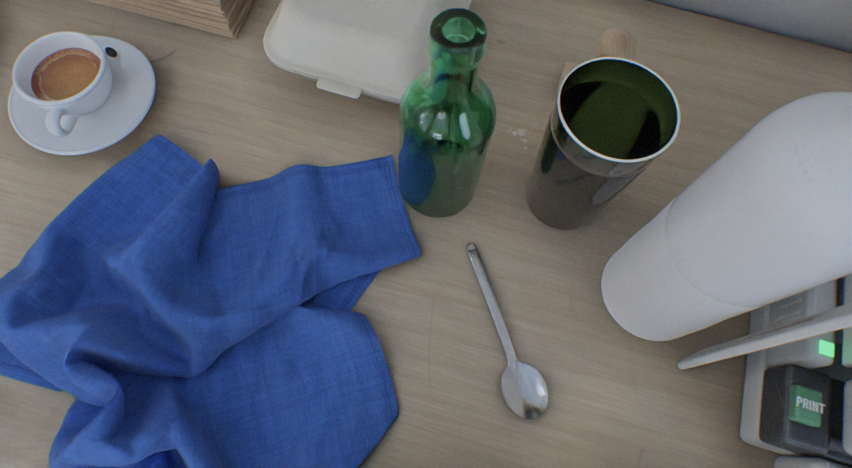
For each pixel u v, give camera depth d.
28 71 0.440
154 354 0.382
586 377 0.408
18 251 0.433
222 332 0.380
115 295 0.419
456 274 0.435
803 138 0.224
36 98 0.431
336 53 0.435
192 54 0.503
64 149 0.444
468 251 0.439
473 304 0.426
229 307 0.392
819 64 0.517
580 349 0.416
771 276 0.260
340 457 0.377
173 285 0.395
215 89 0.491
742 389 0.408
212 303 0.398
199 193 0.418
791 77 0.511
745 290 0.282
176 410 0.354
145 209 0.443
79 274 0.419
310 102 0.488
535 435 0.393
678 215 0.305
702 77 0.508
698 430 0.397
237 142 0.472
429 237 0.445
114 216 0.436
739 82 0.507
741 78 0.509
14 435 0.385
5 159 0.461
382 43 0.422
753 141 0.244
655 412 0.401
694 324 0.352
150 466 0.364
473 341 0.416
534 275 0.436
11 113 0.454
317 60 0.445
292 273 0.398
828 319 0.265
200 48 0.506
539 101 0.494
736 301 0.297
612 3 0.537
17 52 0.499
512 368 0.407
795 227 0.228
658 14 0.534
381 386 0.399
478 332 0.419
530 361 0.412
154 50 0.504
